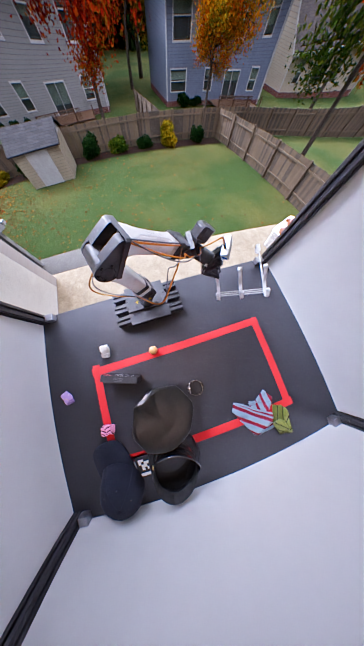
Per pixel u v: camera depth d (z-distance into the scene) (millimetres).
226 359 669
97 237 293
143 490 486
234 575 262
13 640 274
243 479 497
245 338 697
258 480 472
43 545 358
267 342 693
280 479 444
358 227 385
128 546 365
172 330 704
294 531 296
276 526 318
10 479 351
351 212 389
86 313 722
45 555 355
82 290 1722
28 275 1323
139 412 493
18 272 1211
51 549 370
